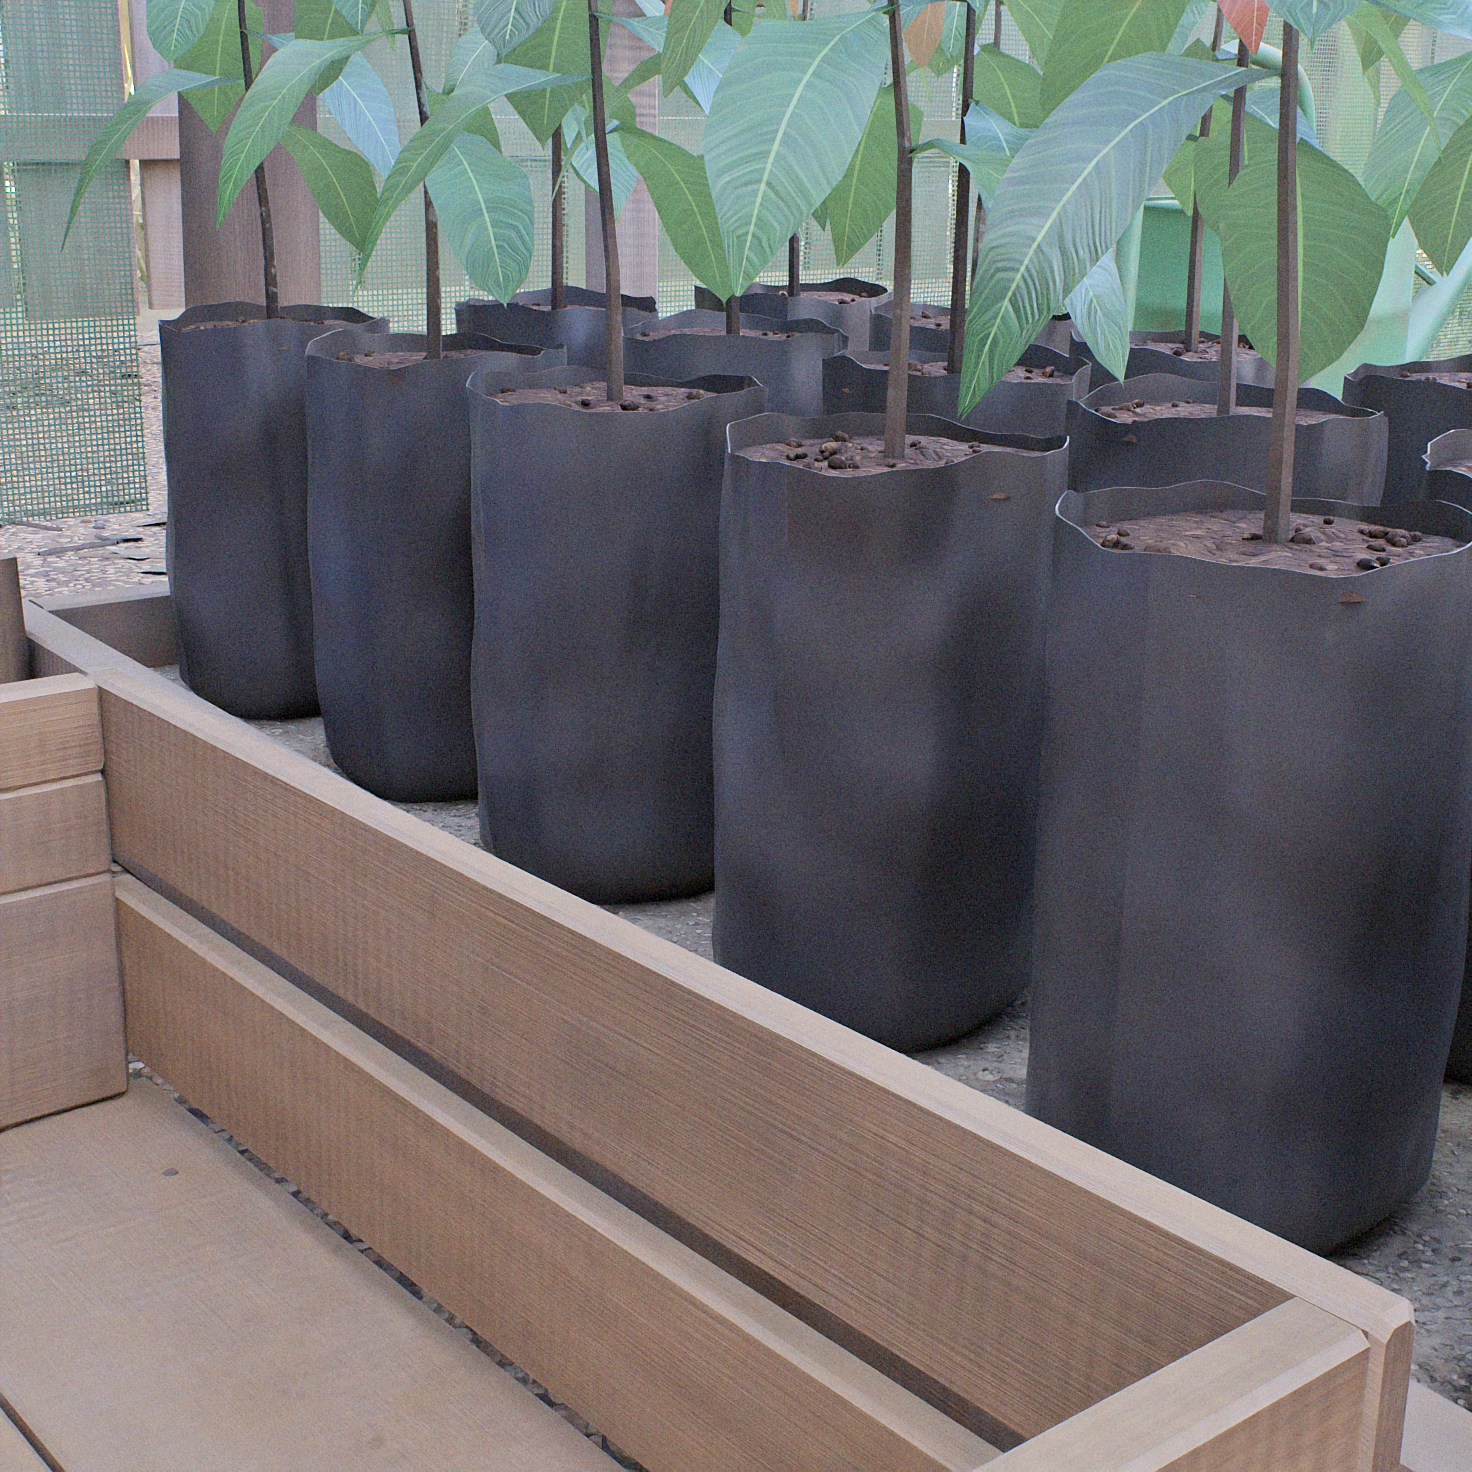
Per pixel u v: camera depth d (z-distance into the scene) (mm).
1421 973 534
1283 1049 526
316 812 582
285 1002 625
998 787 654
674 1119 471
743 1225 458
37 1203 658
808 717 644
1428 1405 429
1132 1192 369
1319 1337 327
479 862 527
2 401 2460
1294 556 533
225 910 642
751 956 682
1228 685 505
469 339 957
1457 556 500
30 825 683
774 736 653
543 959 502
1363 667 501
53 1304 603
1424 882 525
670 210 832
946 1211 405
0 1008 691
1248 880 517
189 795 648
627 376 842
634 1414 507
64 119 2848
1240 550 540
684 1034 462
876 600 628
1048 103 563
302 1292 610
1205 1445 304
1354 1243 568
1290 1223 542
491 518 773
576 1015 495
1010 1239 392
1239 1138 535
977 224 1068
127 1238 638
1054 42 548
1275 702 503
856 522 621
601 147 765
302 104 1386
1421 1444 417
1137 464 730
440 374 854
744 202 582
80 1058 713
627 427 741
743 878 675
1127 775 524
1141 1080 540
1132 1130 545
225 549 1005
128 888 712
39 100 2847
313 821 585
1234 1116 534
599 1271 508
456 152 853
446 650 888
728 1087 453
